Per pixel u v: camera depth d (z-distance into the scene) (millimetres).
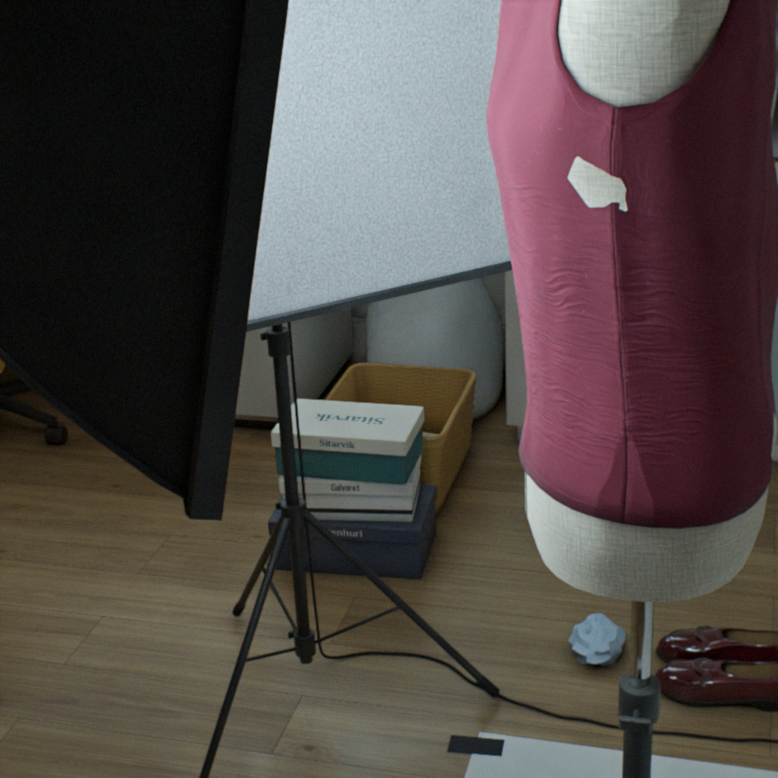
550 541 1339
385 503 2966
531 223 1233
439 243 1931
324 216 1806
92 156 1022
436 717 2545
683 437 1242
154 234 1033
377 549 2988
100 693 2663
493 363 3755
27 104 1019
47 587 3040
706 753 2414
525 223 1238
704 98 1118
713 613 2821
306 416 3011
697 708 2533
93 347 1070
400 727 2522
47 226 1046
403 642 2776
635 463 1251
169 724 2563
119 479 3518
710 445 1247
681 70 1111
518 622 2824
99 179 1027
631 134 1135
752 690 2504
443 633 2800
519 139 1190
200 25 975
